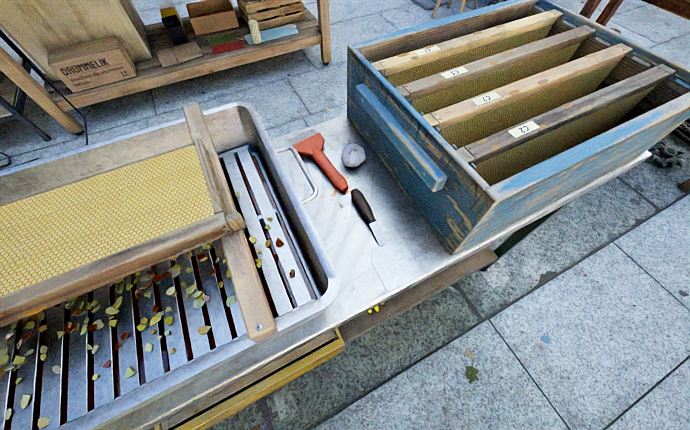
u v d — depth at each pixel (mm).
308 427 945
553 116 424
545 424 944
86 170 475
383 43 537
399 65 503
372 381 1012
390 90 452
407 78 538
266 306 301
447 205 431
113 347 396
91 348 363
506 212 406
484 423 946
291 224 502
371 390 1001
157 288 441
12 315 281
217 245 448
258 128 480
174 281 447
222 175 399
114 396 365
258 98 1887
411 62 511
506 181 350
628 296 1173
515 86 464
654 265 1246
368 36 2324
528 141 418
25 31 1400
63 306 398
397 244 487
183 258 437
